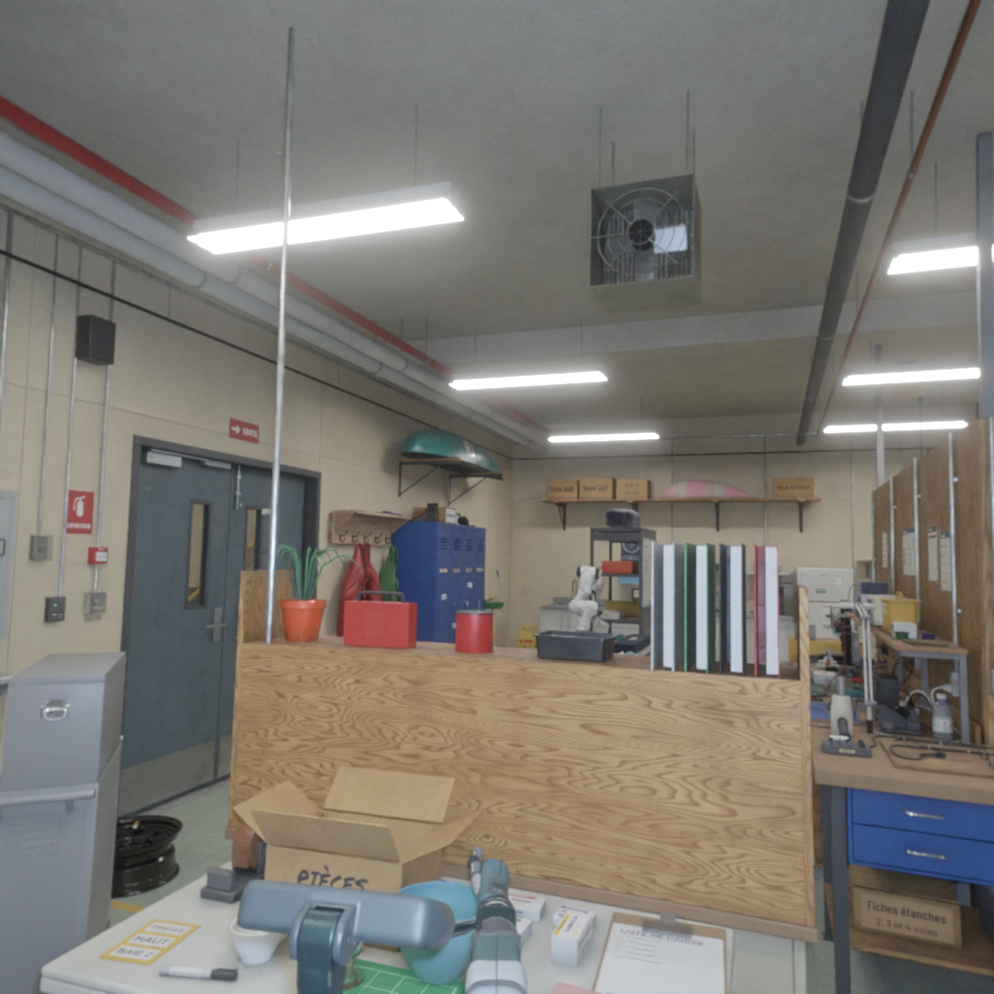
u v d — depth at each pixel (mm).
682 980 1371
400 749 1934
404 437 7259
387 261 4663
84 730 2433
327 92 2989
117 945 1466
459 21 2583
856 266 4619
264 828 1515
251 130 3270
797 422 9095
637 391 8098
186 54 2794
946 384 7567
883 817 2517
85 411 3903
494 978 903
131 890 3336
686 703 1708
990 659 3041
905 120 3117
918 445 8648
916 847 2480
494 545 9607
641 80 2875
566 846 1773
